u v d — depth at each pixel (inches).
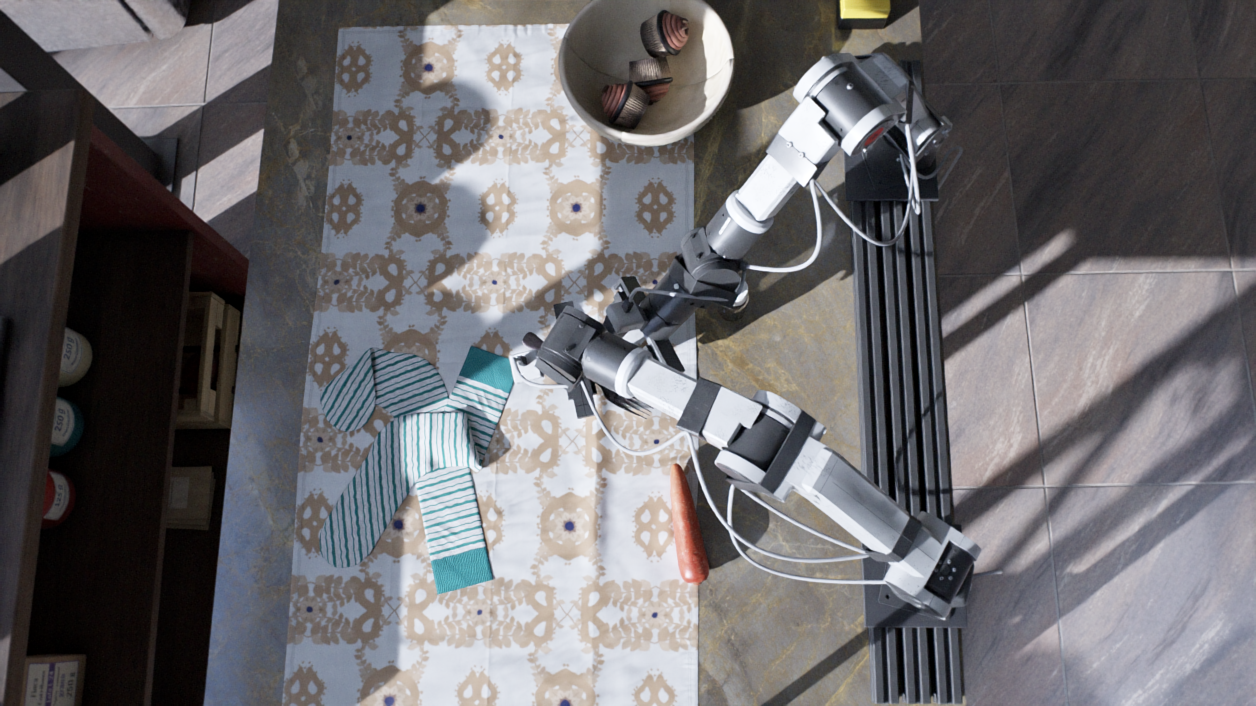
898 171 55.97
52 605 62.60
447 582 53.71
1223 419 82.59
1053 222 87.23
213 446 80.05
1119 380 83.68
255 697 52.69
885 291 55.83
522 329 57.07
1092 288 85.68
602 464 54.89
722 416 42.75
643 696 52.05
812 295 57.02
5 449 48.94
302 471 55.51
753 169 59.01
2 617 46.96
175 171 91.22
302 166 60.03
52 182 52.36
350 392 56.28
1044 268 86.25
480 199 59.09
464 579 53.72
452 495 54.83
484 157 59.73
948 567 45.95
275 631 53.49
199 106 92.75
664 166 59.20
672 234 58.16
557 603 53.34
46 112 53.39
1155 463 81.91
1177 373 83.66
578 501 54.58
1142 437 82.46
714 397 43.20
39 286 50.97
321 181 59.75
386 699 52.43
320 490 55.23
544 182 59.21
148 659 61.67
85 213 65.54
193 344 81.85
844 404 55.45
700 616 52.97
